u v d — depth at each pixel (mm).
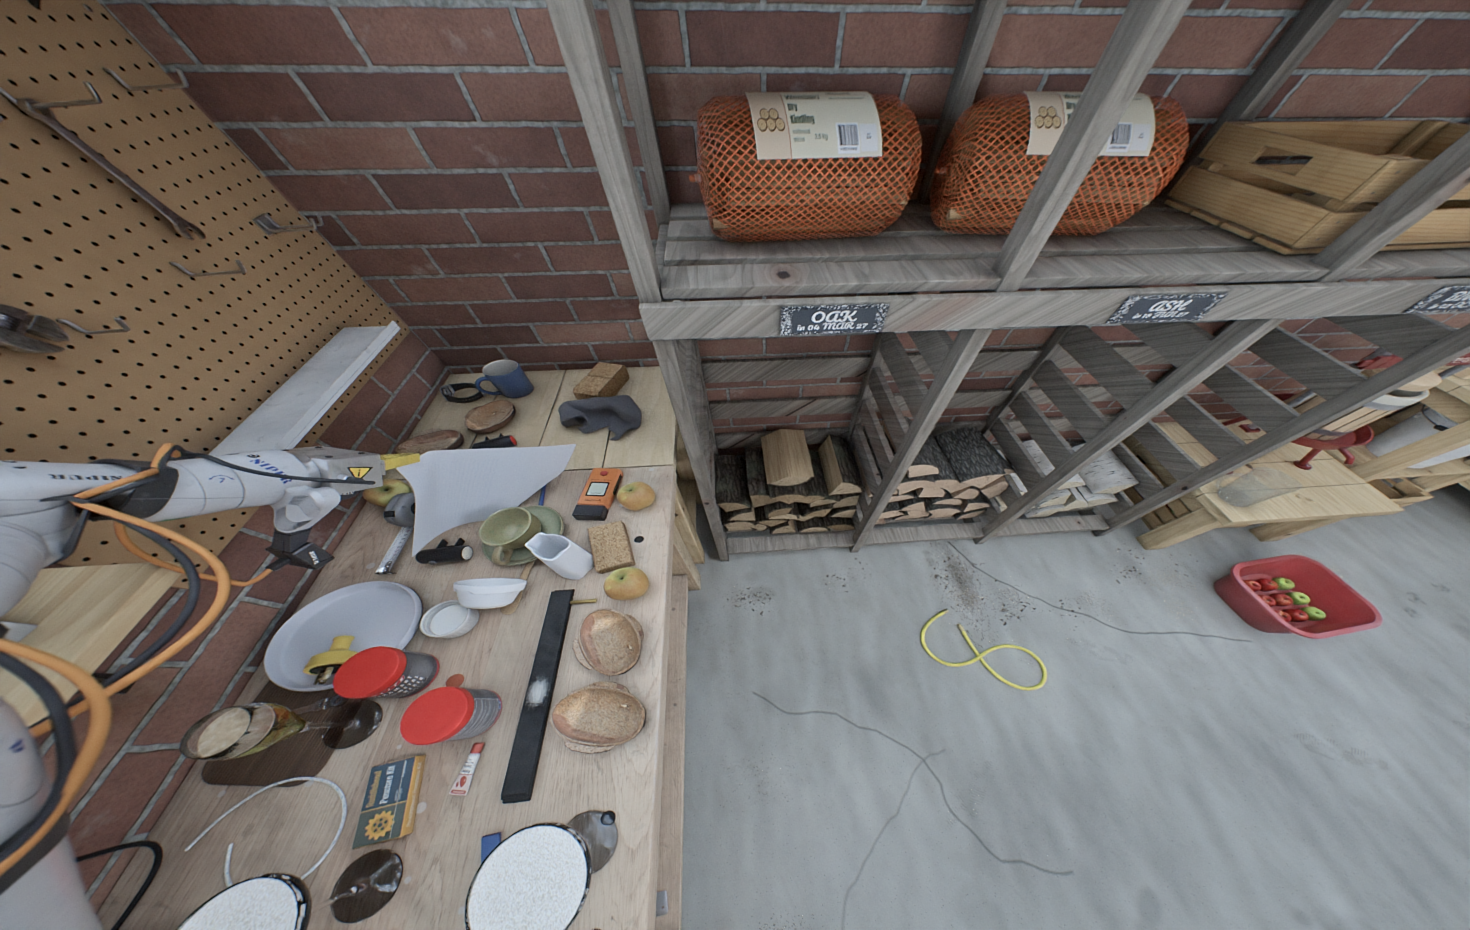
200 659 597
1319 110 782
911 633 1502
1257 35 681
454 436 995
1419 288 667
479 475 750
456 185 780
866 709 1341
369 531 829
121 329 500
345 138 707
